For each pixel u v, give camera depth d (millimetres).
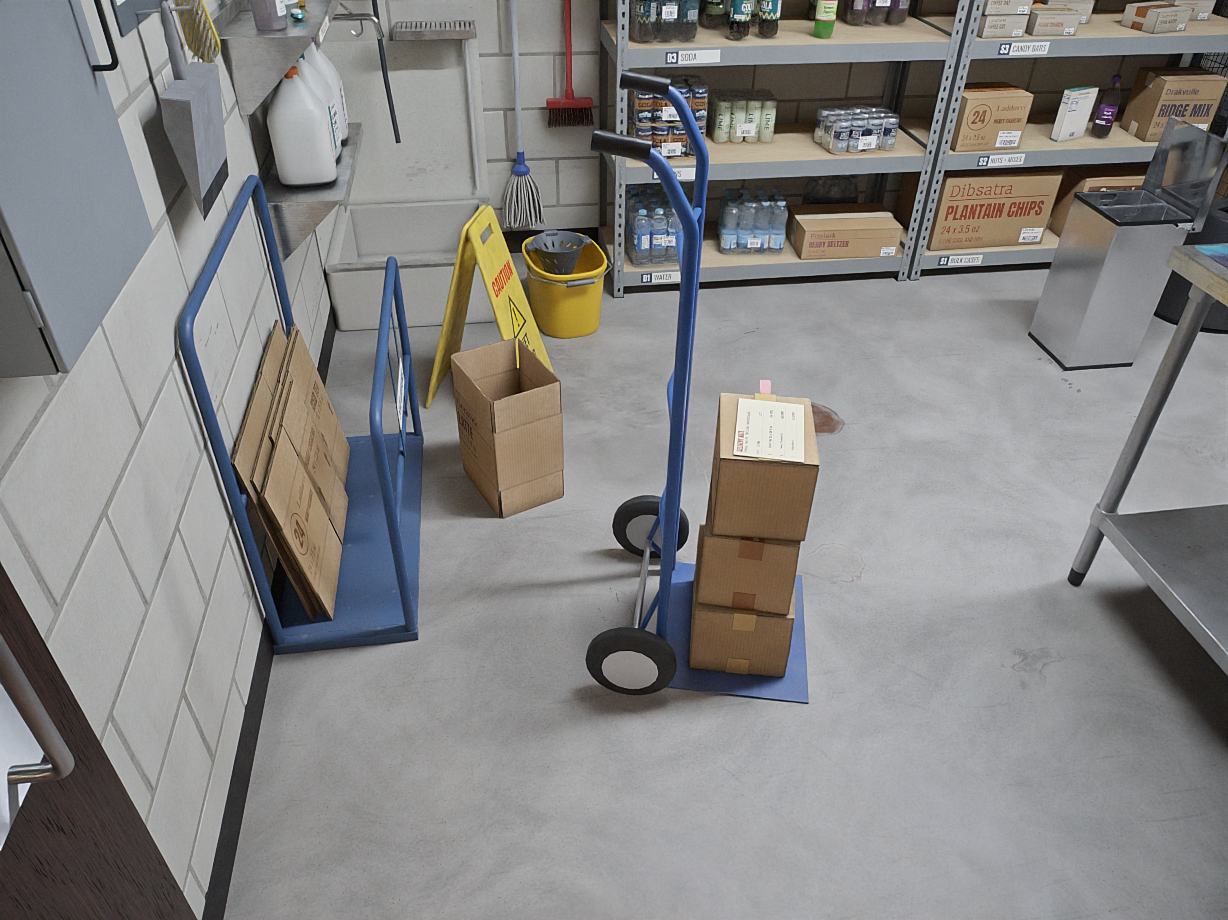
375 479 2583
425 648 2124
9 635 776
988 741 1936
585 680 2054
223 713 1720
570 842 1741
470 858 1713
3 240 921
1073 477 2678
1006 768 1883
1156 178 3046
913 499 2587
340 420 2870
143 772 1340
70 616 1154
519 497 2486
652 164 1345
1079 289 3050
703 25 3310
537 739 1927
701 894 1663
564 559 2371
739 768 1876
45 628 1091
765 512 1802
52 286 950
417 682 2044
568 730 1946
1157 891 1678
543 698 2013
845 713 1990
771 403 1879
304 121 2276
